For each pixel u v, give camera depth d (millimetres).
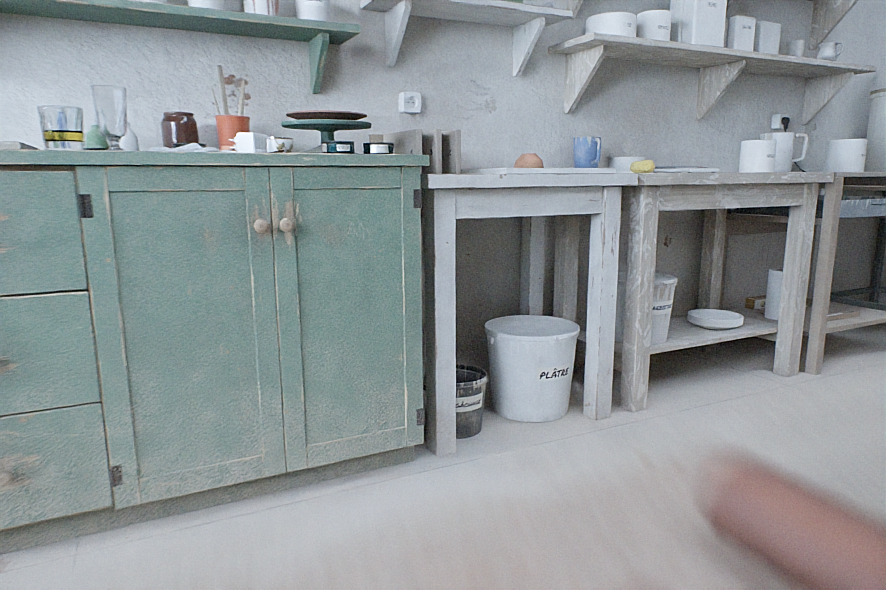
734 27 2623
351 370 1667
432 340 1842
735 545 106
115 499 1449
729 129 2960
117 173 1339
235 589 101
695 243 2988
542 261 2465
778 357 2650
